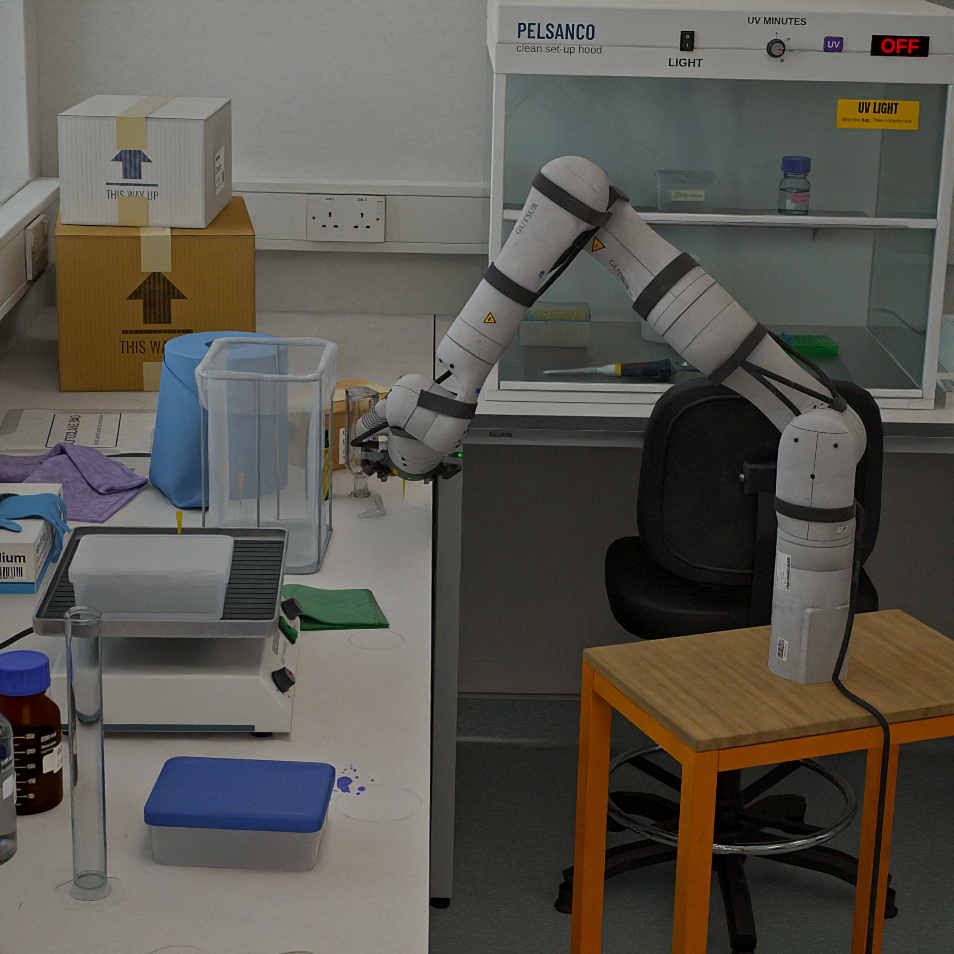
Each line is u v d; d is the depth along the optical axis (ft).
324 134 13.174
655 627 11.331
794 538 8.231
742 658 8.595
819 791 13.745
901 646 8.772
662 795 13.627
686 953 8.040
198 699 6.941
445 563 11.492
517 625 14.056
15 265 11.436
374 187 13.076
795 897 12.334
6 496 9.021
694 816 7.879
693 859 7.932
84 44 12.995
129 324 11.308
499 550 13.905
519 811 13.347
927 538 13.930
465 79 13.093
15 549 8.257
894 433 11.224
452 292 13.471
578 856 8.878
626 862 12.110
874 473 11.131
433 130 13.178
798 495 8.174
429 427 8.395
